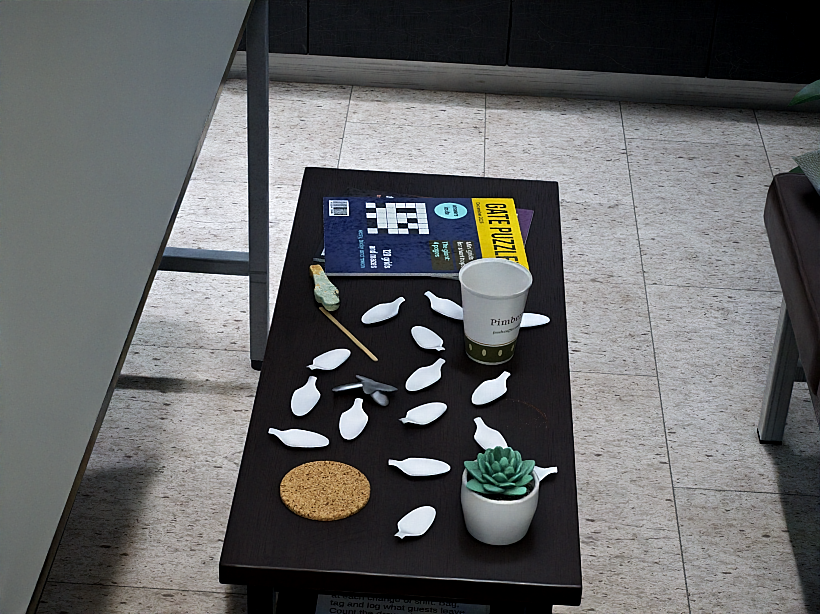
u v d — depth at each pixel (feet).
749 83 12.310
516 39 11.931
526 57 12.001
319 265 7.267
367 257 7.402
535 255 7.537
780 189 8.220
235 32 6.760
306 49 12.049
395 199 7.866
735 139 11.973
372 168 11.359
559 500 6.055
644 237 10.709
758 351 9.636
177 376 9.181
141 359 9.306
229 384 9.137
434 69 12.370
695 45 11.890
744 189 11.328
